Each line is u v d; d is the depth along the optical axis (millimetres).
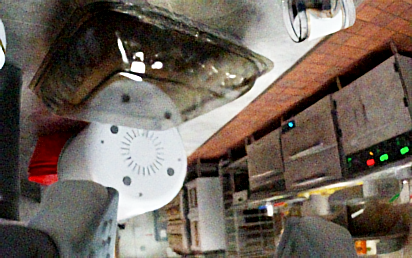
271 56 411
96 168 431
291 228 61
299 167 3144
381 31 2006
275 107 3423
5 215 304
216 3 299
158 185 480
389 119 2075
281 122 3662
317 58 2391
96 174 430
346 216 3504
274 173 3633
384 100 2121
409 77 1989
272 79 481
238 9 311
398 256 2725
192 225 5697
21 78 378
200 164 5609
